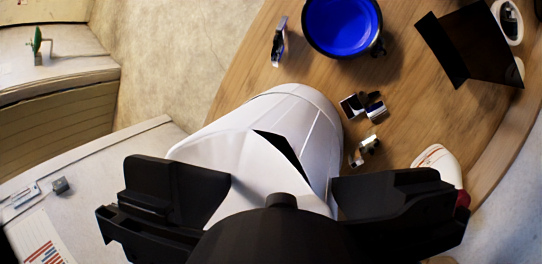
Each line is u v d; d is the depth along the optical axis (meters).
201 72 1.401
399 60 0.340
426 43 0.323
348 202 0.116
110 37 1.549
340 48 0.352
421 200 0.064
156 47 1.439
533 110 0.222
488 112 0.319
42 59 0.691
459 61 0.288
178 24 1.360
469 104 0.326
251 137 0.146
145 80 1.529
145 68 1.504
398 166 0.379
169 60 1.436
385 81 0.352
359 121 0.375
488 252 0.183
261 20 0.368
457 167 0.273
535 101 0.222
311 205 0.131
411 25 0.322
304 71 0.374
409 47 0.331
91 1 1.482
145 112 1.601
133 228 0.055
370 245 0.065
